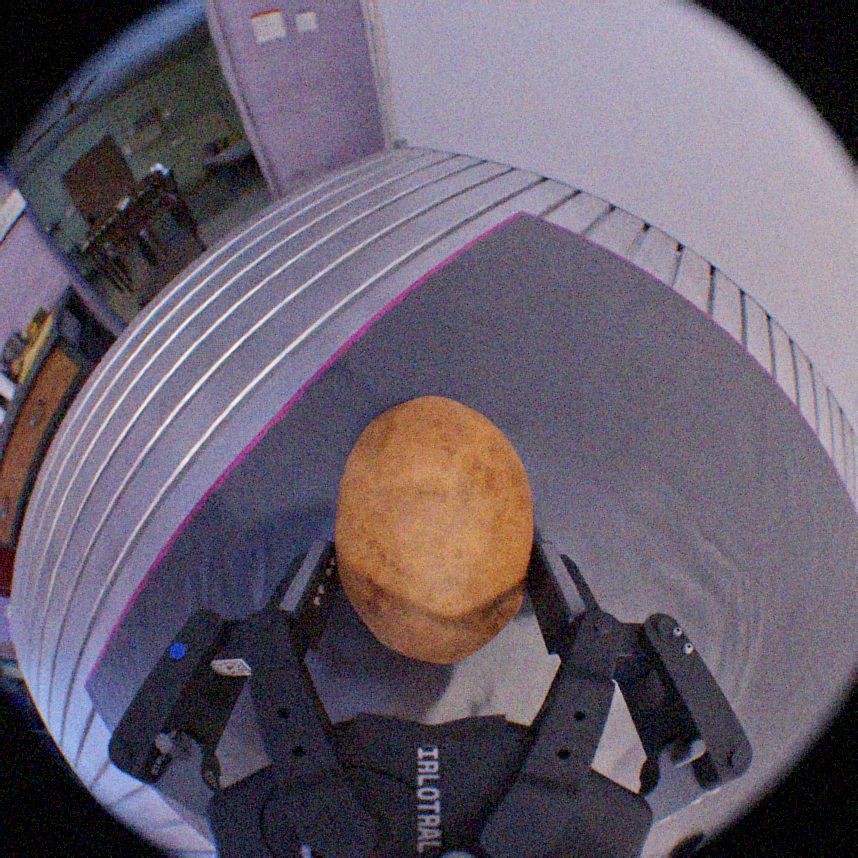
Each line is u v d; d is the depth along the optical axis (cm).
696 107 8.9
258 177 254.7
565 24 8.5
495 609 8.3
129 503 15.5
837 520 8.9
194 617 5.8
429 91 25.7
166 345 22.0
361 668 11.4
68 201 121.0
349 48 67.3
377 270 22.0
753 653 7.9
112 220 128.3
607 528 13.3
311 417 17.0
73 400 79.9
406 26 15.4
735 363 16.6
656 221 23.9
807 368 15.9
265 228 28.2
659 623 5.5
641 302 19.3
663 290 19.9
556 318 18.8
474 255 22.0
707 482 13.4
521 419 16.0
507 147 28.7
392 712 10.4
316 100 86.9
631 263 21.3
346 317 20.1
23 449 37.5
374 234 24.5
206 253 28.2
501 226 23.8
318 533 14.3
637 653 5.3
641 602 11.5
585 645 5.6
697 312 18.8
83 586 12.3
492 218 24.6
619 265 21.2
